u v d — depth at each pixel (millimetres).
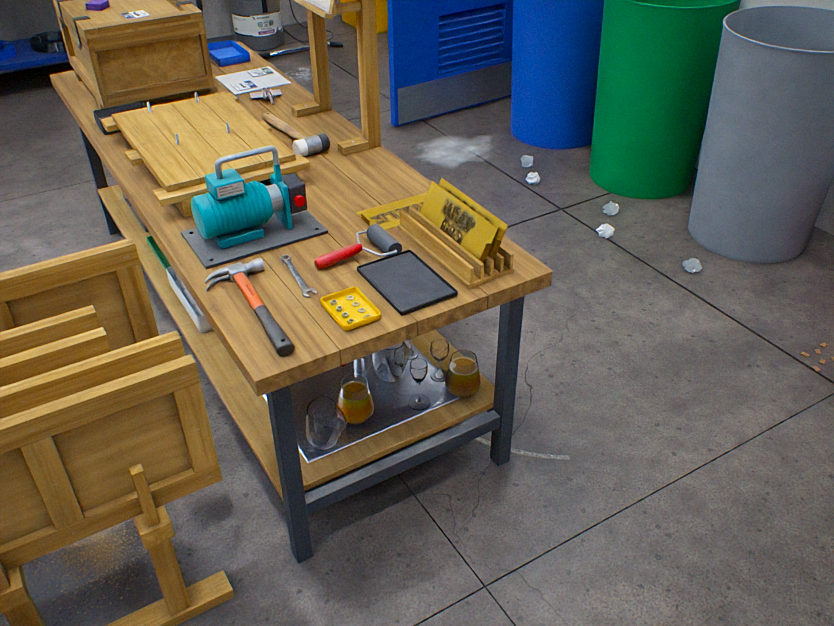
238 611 1756
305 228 1870
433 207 1826
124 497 1520
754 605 1759
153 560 1601
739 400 2294
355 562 1856
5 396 1361
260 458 1855
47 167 3567
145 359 1470
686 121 3076
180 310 2335
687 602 1766
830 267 2855
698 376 2380
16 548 1433
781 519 1949
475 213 1711
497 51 3998
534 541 1900
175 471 1562
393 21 3579
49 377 1397
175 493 1567
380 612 1751
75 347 1477
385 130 3874
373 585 1806
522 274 1718
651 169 3193
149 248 2618
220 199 1736
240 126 2177
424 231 1776
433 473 2077
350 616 1743
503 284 1688
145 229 2694
